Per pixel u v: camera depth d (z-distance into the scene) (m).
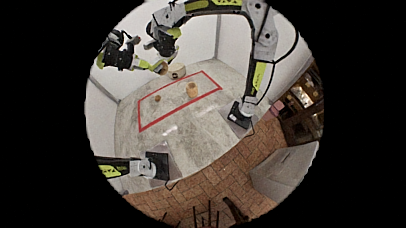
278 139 0.945
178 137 0.362
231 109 0.414
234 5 0.052
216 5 0.060
